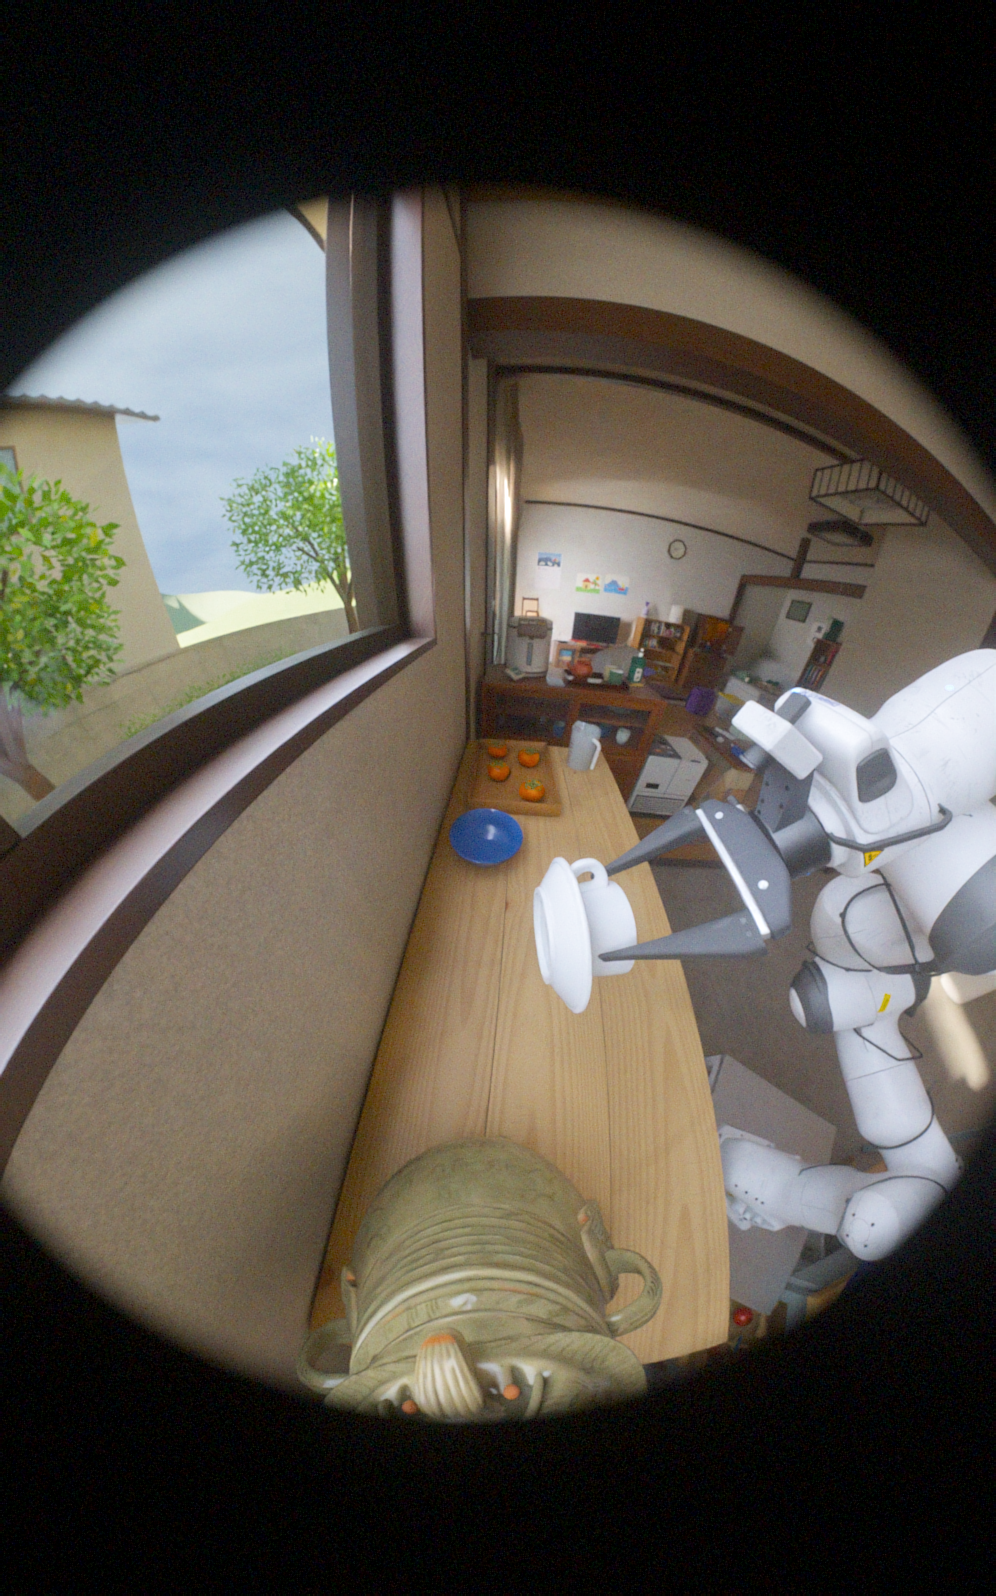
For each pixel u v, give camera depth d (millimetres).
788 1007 846
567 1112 284
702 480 1484
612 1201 188
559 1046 356
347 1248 147
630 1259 74
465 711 1001
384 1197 141
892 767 67
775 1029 794
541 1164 168
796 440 608
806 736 102
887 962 129
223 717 167
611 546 3050
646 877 594
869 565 1403
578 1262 75
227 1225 69
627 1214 172
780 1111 299
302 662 242
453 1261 71
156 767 123
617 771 1332
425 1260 73
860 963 199
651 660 3961
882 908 158
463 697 927
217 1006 119
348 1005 280
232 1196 84
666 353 266
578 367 672
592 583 3434
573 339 296
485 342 335
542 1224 102
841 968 212
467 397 422
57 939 55
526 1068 335
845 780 84
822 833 108
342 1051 260
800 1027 764
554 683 1127
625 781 1365
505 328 288
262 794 160
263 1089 140
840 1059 198
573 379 737
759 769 114
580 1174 221
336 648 293
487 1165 159
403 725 406
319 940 229
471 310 256
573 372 696
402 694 387
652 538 2852
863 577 1528
